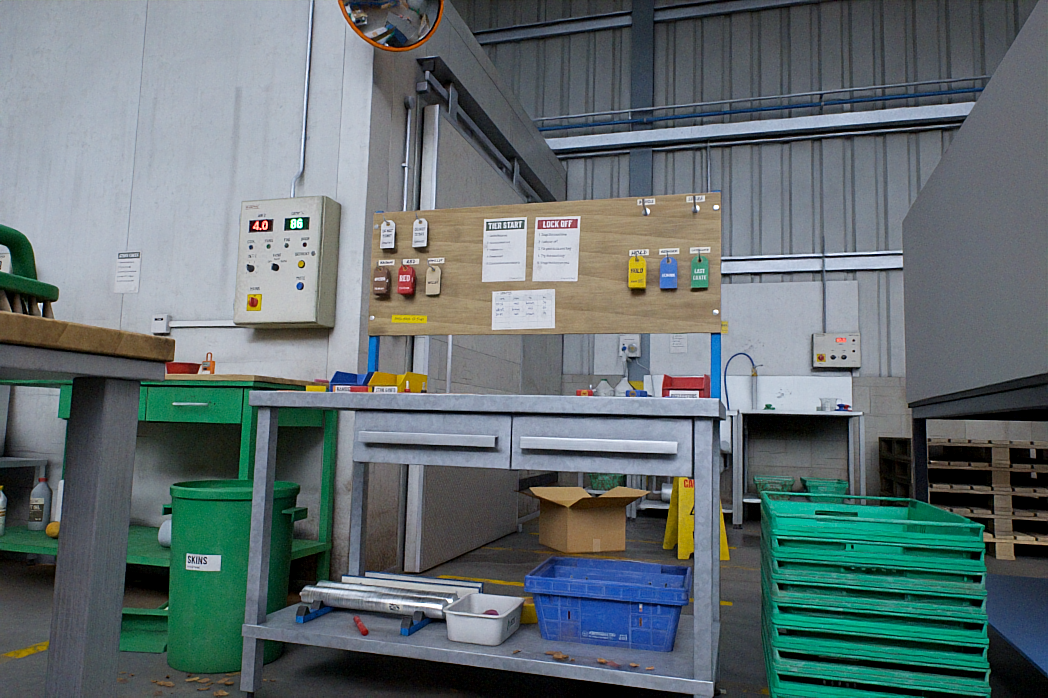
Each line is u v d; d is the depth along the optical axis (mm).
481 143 4694
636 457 1659
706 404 1606
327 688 2012
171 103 3632
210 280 3454
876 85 6299
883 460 5722
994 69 6023
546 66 7162
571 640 1818
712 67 6693
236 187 3467
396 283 2512
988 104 1771
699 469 1616
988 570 4102
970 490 4585
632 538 4915
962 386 2027
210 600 2106
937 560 1455
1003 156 1659
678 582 2000
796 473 6075
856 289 6091
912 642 1484
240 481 2484
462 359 4085
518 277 2387
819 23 6475
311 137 3376
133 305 3568
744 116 6564
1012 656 2491
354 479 2427
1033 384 1495
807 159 6370
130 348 629
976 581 1461
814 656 2015
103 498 622
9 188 3884
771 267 6357
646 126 6744
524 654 1713
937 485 4642
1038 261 1445
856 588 1491
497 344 4664
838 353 5968
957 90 5961
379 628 1894
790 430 6123
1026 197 1511
